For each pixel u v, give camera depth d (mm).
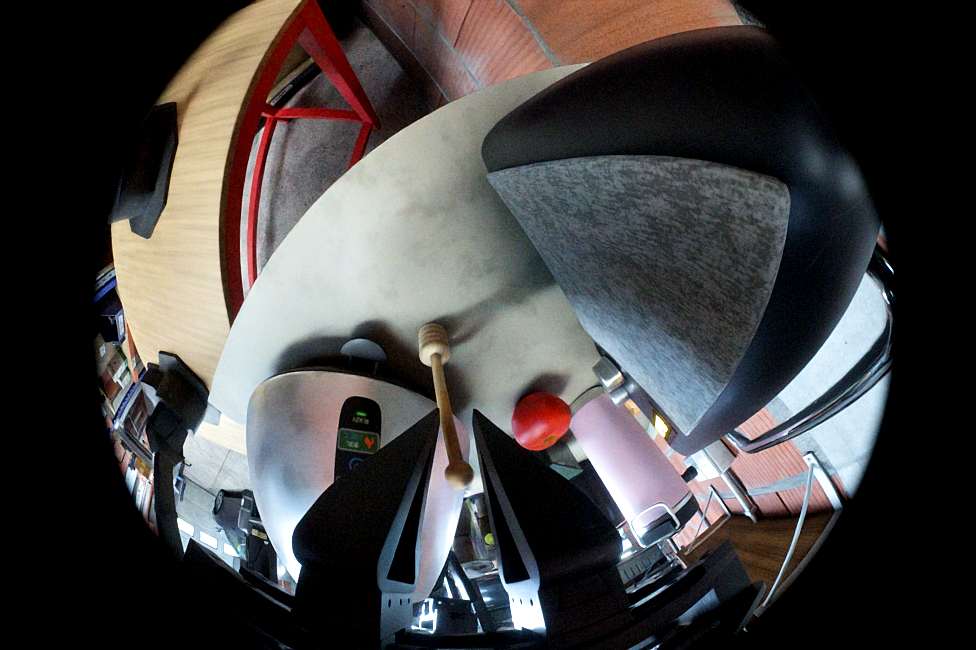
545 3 72
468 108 92
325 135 546
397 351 161
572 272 95
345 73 203
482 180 118
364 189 100
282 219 645
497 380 210
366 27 283
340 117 457
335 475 82
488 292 159
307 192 641
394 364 166
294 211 655
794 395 81
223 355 102
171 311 98
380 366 163
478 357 188
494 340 184
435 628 58
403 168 101
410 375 176
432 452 80
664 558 3297
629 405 330
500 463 58
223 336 169
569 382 253
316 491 72
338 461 87
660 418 118
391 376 166
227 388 115
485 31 160
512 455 62
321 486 75
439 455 134
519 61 190
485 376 203
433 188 113
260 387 99
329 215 100
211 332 156
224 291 151
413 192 111
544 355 213
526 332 190
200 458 920
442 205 120
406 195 110
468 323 168
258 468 67
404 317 149
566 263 93
